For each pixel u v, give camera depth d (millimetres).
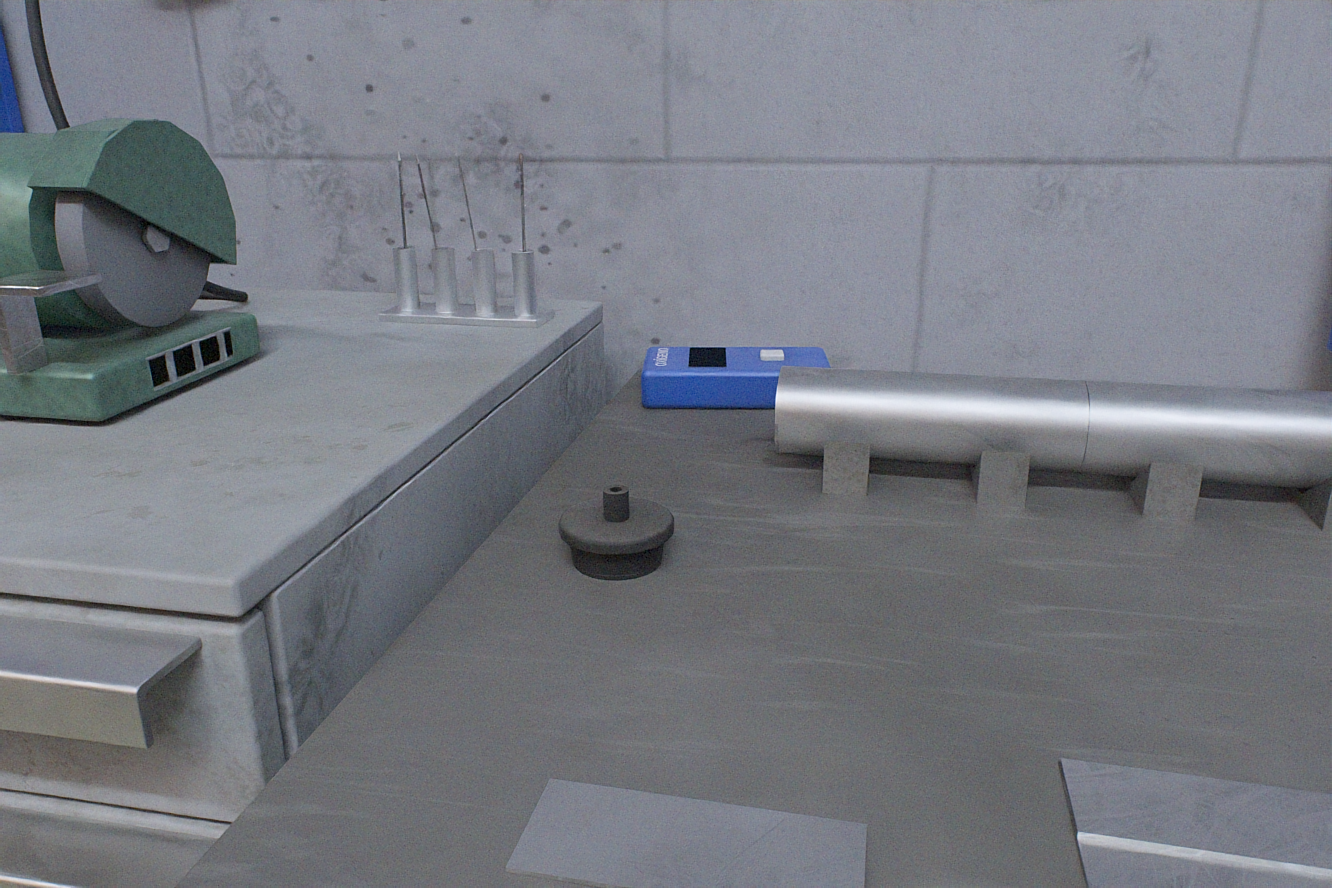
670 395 694
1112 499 545
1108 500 544
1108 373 782
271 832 313
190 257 592
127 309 547
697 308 837
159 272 568
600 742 352
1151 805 314
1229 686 381
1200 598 443
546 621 430
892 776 333
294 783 334
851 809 319
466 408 550
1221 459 519
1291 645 407
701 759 342
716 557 485
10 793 425
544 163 826
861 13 739
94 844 401
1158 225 741
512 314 729
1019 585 456
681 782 331
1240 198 724
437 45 814
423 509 505
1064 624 423
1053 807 319
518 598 449
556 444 707
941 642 411
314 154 868
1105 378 783
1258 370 758
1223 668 392
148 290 561
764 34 757
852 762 340
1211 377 767
